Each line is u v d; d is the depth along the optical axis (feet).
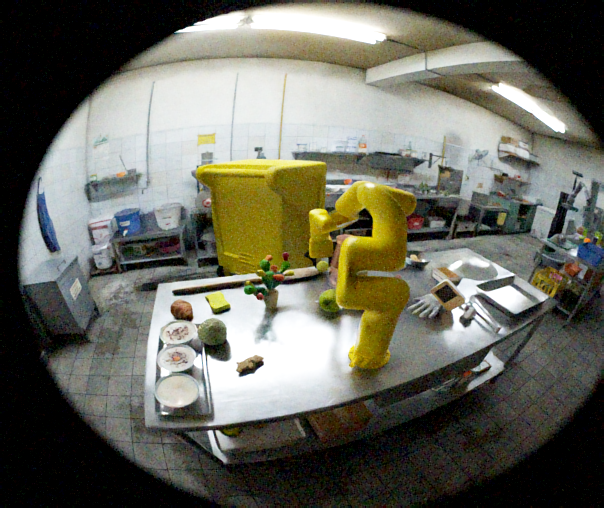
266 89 8.517
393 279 2.111
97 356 4.496
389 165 12.330
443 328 3.004
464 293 3.787
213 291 3.500
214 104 8.146
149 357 2.197
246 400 1.940
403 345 2.730
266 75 8.130
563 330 6.291
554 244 6.785
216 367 2.258
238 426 1.734
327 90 9.341
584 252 5.633
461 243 13.372
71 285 4.535
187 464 2.681
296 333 2.856
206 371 2.125
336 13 3.718
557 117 8.146
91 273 7.710
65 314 4.203
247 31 4.697
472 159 13.925
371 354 2.360
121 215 7.750
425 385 2.518
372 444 3.578
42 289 3.651
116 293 7.134
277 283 3.241
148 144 7.957
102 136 6.775
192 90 7.422
